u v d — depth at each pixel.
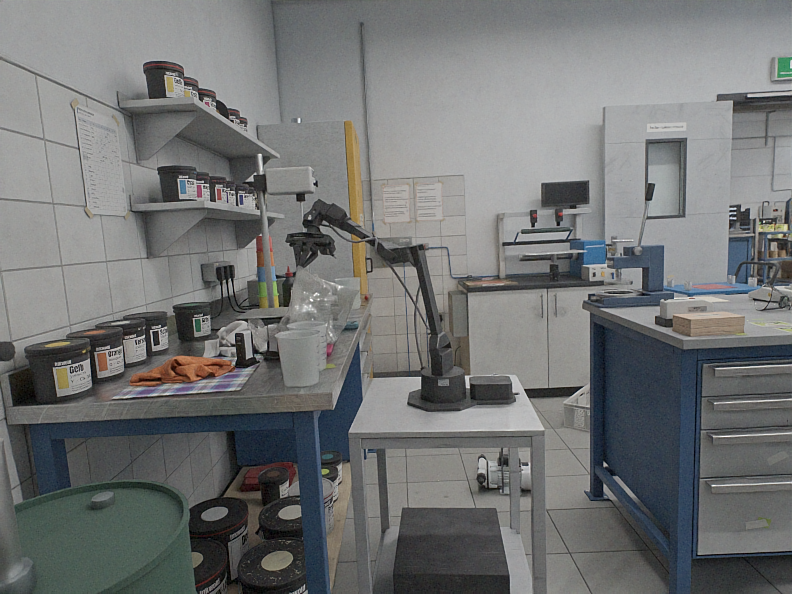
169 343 1.689
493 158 3.951
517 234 3.798
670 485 1.689
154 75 1.601
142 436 1.636
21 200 1.162
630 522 2.078
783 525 1.556
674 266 3.902
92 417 1.077
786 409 1.508
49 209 1.252
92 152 1.438
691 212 3.855
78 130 1.378
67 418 1.078
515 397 1.433
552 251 3.643
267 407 1.068
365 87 3.859
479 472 2.356
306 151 3.216
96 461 1.388
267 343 1.391
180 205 1.629
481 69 3.866
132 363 1.384
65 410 1.075
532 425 1.224
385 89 3.896
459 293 3.806
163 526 0.827
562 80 3.867
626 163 3.781
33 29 1.228
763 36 3.804
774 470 1.533
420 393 1.486
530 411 1.317
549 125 3.912
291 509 1.617
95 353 1.223
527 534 2.034
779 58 3.780
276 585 1.263
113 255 1.523
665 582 1.722
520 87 3.879
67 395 1.101
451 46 3.847
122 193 1.585
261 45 3.443
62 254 1.292
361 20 3.833
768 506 1.548
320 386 1.104
